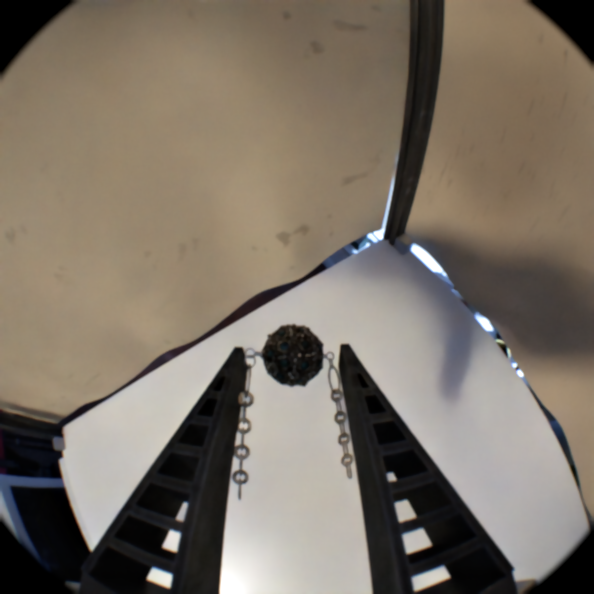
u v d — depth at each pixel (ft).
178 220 0.460
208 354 0.764
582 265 0.256
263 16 0.178
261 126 0.373
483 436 0.487
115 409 0.670
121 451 0.576
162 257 0.491
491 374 0.583
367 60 0.334
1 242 0.167
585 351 0.273
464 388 0.585
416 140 0.492
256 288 0.838
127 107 0.218
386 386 0.639
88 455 0.549
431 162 0.578
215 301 0.735
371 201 0.788
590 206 0.180
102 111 0.191
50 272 0.303
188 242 0.520
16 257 0.215
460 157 0.480
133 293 0.492
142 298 0.522
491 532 0.277
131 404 0.681
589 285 0.244
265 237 0.642
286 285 4.250
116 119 0.220
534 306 0.457
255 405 0.659
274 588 0.298
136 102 0.222
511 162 0.334
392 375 0.653
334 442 0.575
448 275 0.792
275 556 0.380
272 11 0.174
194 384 0.711
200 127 0.328
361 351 0.708
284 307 0.824
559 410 0.388
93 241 0.334
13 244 0.195
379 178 0.703
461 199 0.569
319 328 0.767
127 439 0.605
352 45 0.291
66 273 0.334
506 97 0.233
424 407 0.584
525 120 0.228
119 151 0.266
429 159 0.575
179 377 0.728
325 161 0.548
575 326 0.306
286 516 0.463
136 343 0.655
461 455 0.476
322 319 0.782
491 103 0.281
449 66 0.289
